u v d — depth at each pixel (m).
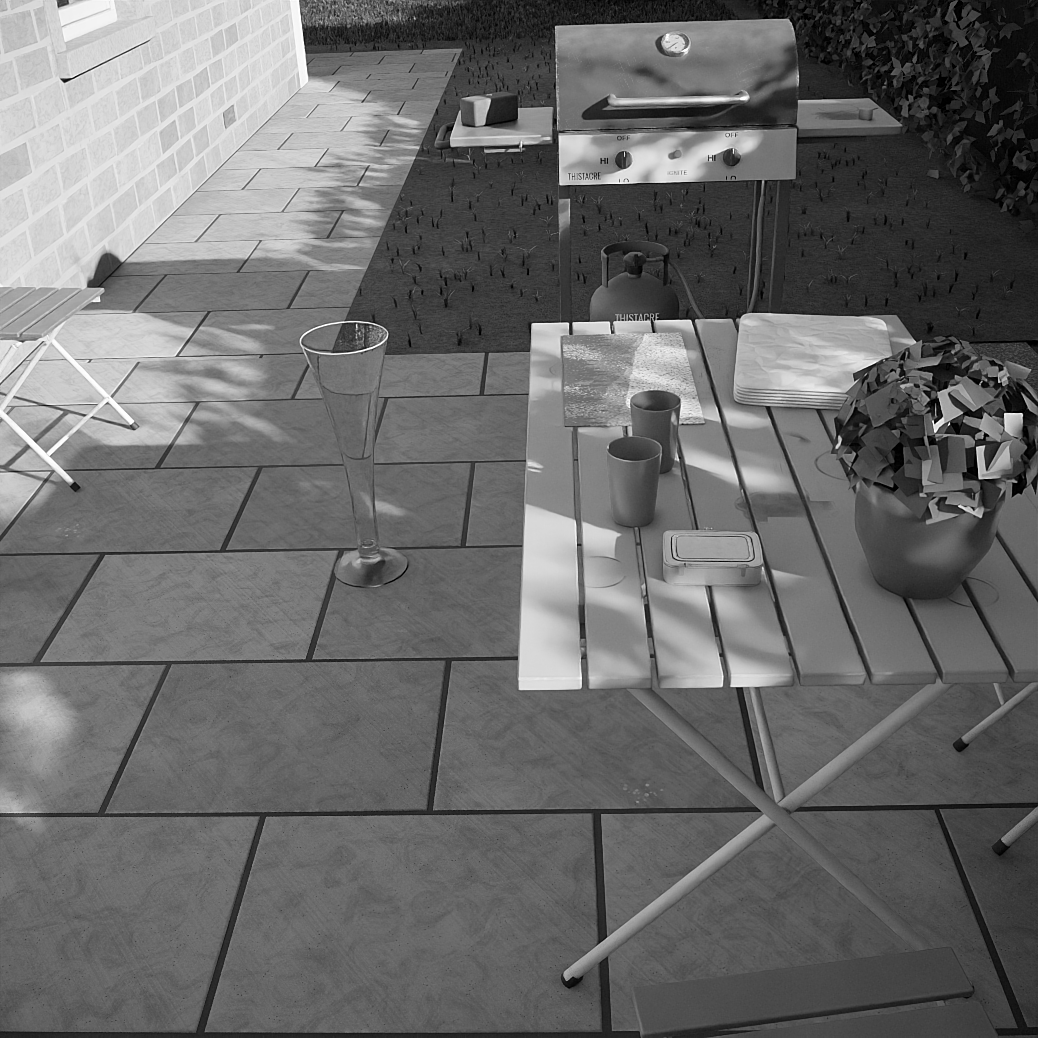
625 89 3.003
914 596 1.390
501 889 1.954
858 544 1.508
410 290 4.493
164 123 5.637
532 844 2.039
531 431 1.829
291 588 2.775
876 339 2.019
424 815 2.109
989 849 1.991
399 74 9.041
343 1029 1.730
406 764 2.228
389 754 2.255
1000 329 4.048
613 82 3.001
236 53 6.932
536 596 1.430
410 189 5.970
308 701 2.403
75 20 4.813
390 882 1.975
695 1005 1.218
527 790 2.157
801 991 1.228
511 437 3.440
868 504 1.353
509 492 3.150
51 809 2.154
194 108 6.110
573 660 1.316
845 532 1.535
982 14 5.513
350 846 2.049
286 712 2.375
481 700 2.389
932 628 1.344
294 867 2.011
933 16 5.912
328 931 1.889
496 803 2.131
